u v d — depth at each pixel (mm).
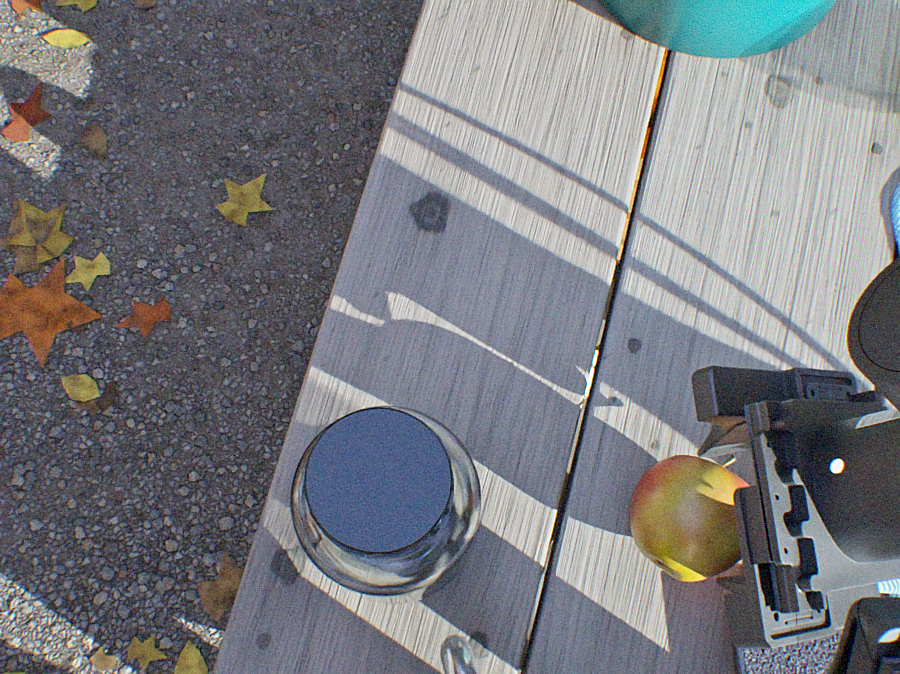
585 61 616
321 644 523
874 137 602
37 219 1449
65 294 1416
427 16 625
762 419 403
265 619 526
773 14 568
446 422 555
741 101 609
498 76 613
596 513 541
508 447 551
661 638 523
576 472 548
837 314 571
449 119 605
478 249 582
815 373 453
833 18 625
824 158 598
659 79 1099
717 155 599
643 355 565
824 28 623
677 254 581
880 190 593
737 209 589
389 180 594
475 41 620
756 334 568
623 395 559
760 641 388
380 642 523
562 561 534
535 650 522
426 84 612
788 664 508
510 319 571
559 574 532
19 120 1493
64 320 1407
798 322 570
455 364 564
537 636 524
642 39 620
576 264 580
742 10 562
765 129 603
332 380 561
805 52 618
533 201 591
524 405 557
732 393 421
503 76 613
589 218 588
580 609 527
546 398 558
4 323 1405
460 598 529
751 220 587
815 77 613
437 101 609
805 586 385
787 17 576
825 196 591
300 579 532
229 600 1302
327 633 524
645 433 553
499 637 523
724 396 417
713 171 596
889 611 263
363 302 574
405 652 521
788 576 389
